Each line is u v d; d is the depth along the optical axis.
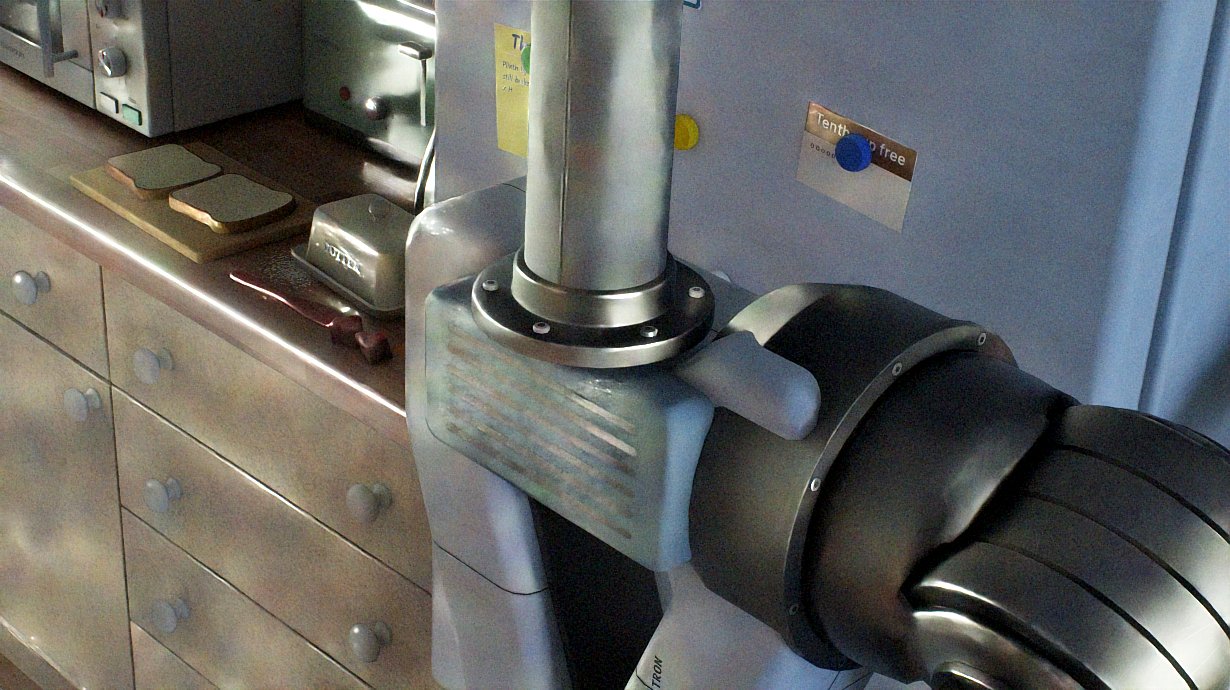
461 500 0.826
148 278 2.022
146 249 2.040
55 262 2.202
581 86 0.666
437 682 1.743
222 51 2.295
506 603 0.825
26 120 2.338
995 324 1.178
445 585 0.856
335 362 1.843
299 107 2.417
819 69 1.215
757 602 0.696
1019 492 0.645
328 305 1.946
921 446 0.652
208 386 2.042
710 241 1.329
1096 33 1.069
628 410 0.693
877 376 0.666
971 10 1.122
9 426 2.432
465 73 1.458
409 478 1.829
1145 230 1.097
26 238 2.234
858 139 1.201
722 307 0.765
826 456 0.662
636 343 0.693
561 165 0.682
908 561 0.645
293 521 2.003
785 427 0.670
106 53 2.244
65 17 2.320
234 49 2.306
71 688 2.526
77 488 2.349
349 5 2.232
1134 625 0.604
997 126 1.133
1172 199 1.105
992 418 0.654
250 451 2.022
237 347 1.939
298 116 2.391
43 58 2.297
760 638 0.712
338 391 1.833
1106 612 0.603
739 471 0.681
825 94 1.218
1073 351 1.143
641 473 0.698
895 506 0.649
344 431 1.884
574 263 0.696
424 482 0.843
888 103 1.185
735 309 0.764
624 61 0.661
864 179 1.215
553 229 0.694
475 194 0.802
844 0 1.185
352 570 1.950
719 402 0.690
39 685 2.597
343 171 2.246
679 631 0.745
